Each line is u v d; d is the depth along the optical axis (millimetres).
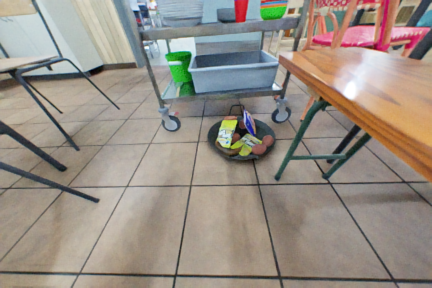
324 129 896
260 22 632
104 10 1973
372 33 808
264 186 629
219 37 2015
